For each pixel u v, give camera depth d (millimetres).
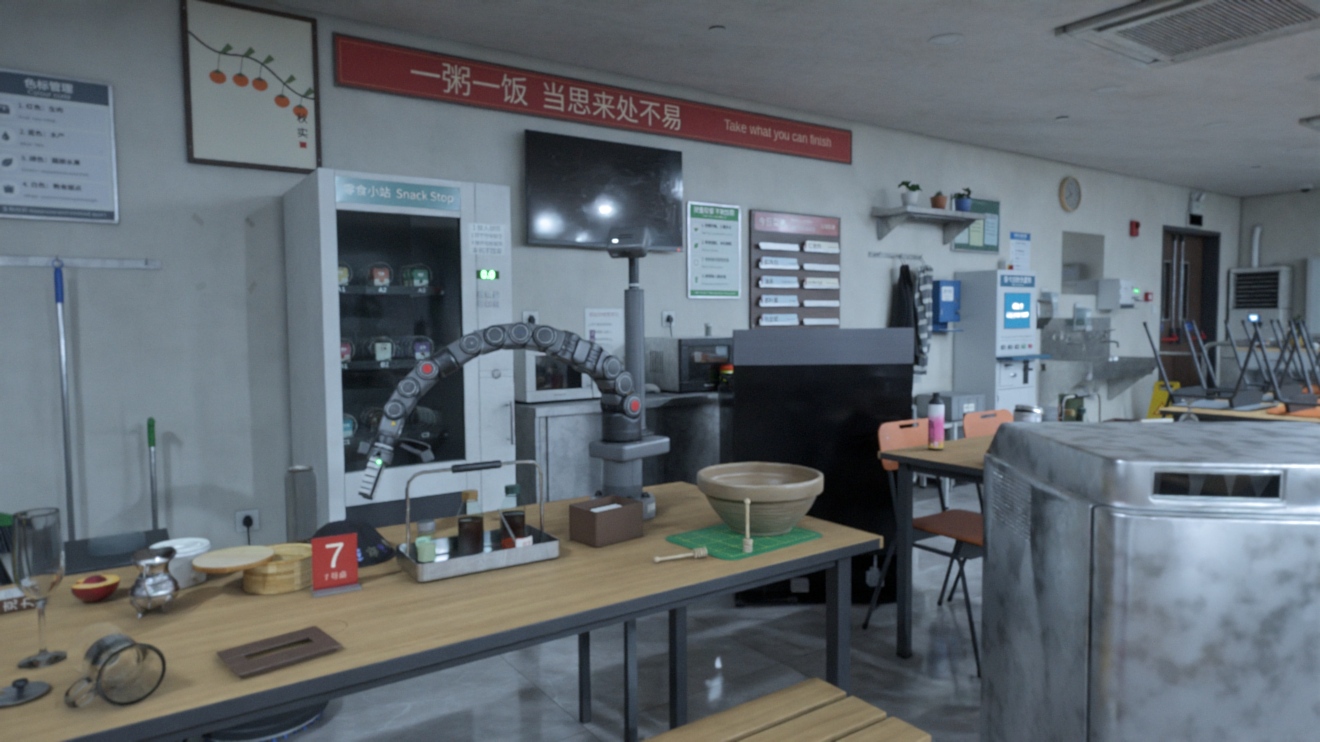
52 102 2913
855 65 4195
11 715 979
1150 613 1404
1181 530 1385
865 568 3813
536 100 4007
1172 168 7226
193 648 1173
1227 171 7409
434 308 3409
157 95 3103
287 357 3407
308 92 3402
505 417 3229
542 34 3701
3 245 2859
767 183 4930
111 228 3037
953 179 5994
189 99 3149
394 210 2941
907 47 3926
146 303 3110
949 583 3661
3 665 1123
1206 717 1395
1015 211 6479
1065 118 5322
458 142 3795
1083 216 7085
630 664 2187
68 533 2920
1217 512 1403
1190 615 1390
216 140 3214
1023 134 5818
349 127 3511
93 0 2977
